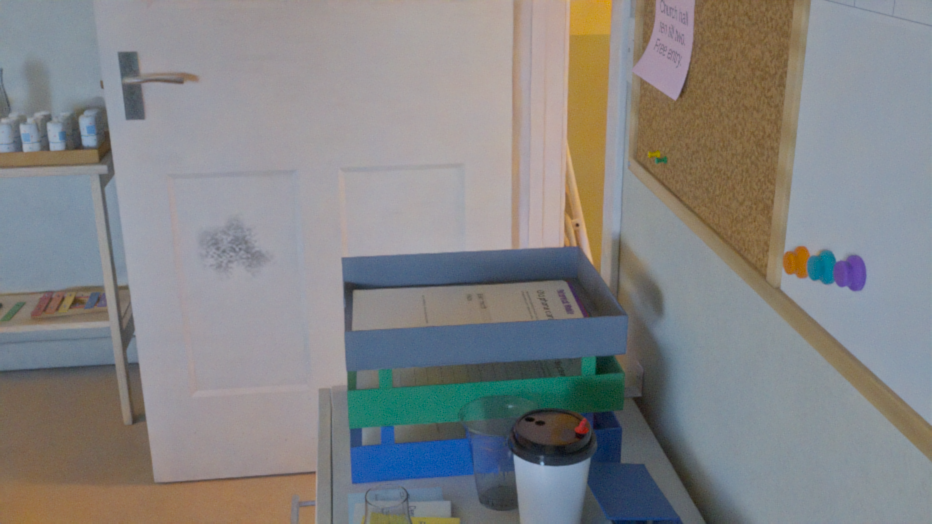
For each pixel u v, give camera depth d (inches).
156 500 99.70
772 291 36.97
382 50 90.24
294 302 97.52
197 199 92.93
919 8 27.19
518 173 97.65
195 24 87.49
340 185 94.02
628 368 59.72
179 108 89.73
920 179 27.57
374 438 52.33
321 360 99.68
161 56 88.03
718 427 45.42
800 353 36.75
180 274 95.03
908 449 29.88
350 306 53.68
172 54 88.09
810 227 34.23
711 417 46.24
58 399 119.18
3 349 125.29
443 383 51.59
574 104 124.42
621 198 59.14
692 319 48.15
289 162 92.60
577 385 48.61
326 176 93.48
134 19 86.72
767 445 40.11
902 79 28.20
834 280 32.66
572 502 42.91
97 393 120.53
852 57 30.88
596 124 125.64
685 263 48.74
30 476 103.82
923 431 27.60
